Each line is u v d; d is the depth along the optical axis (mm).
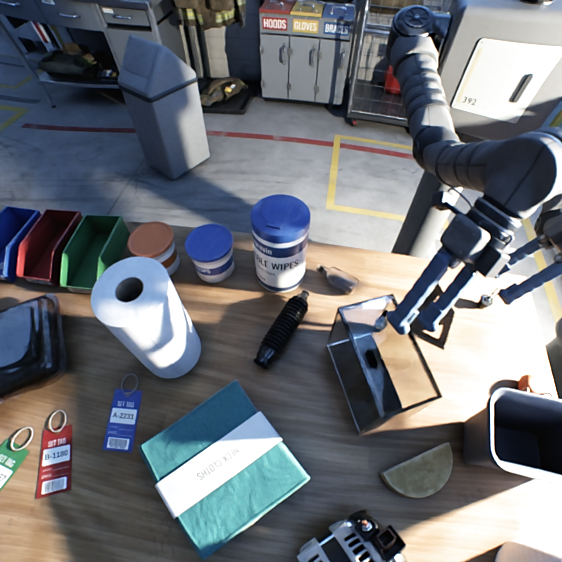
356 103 2631
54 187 2193
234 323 695
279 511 510
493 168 352
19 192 2163
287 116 2717
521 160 318
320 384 631
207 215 2041
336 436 580
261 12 2193
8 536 472
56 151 2438
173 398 606
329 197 2157
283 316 655
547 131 312
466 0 630
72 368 625
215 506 460
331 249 807
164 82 1684
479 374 646
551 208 739
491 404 474
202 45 2881
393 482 514
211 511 456
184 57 2747
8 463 524
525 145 308
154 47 1582
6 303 699
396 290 750
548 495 524
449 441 575
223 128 2593
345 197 2165
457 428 588
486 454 452
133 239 688
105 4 2067
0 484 507
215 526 445
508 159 330
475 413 603
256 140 2499
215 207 2080
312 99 2730
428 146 585
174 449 502
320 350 669
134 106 1836
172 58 1631
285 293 737
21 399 585
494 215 350
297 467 495
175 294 501
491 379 640
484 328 704
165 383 621
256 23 2667
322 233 1985
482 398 619
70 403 587
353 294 741
